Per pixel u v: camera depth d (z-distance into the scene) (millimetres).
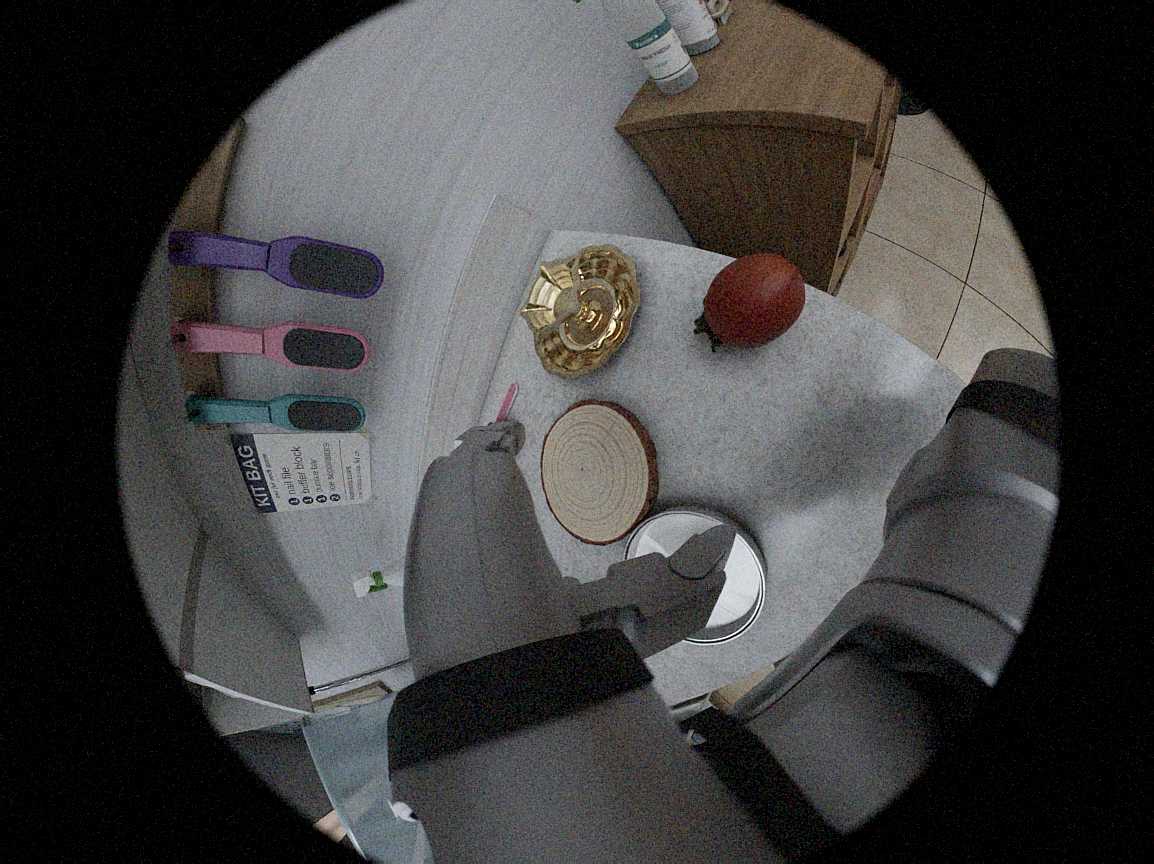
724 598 168
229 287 97
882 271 495
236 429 163
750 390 163
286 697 186
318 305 188
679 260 192
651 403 218
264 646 204
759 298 103
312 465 273
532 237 302
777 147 150
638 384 226
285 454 233
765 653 143
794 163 156
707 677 173
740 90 114
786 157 155
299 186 98
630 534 234
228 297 101
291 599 323
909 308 452
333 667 550
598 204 334
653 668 212
